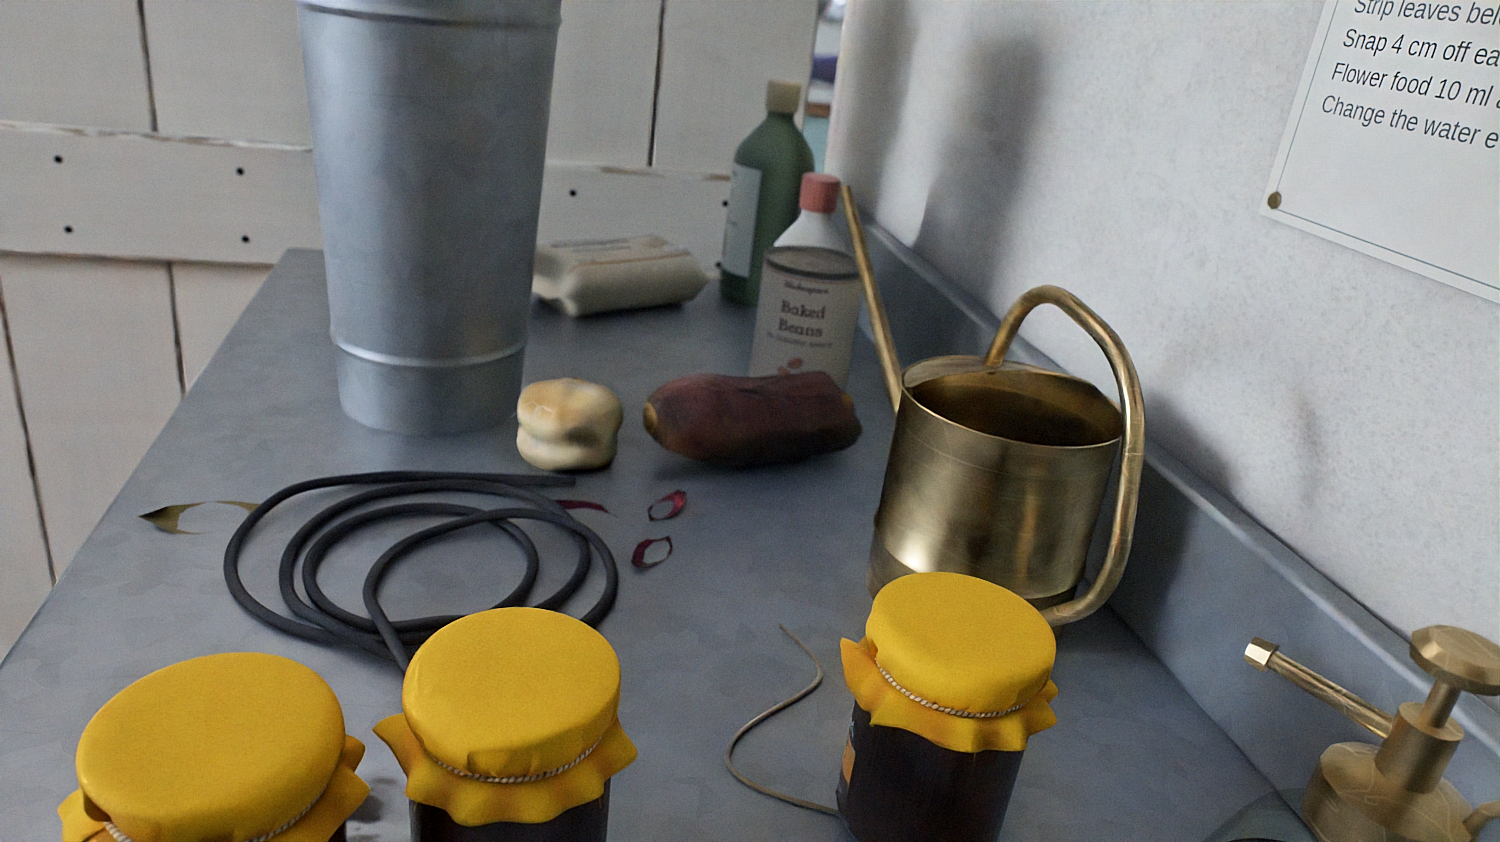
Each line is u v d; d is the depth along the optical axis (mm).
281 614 482
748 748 435
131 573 497
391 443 652
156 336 1114
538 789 299
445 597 509
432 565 533
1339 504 438
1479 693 251
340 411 686
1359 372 429
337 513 564
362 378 656
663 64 1090
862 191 1026
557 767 301
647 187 1120
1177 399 545
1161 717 484
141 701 284
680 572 554
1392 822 265
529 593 520
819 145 2313
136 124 1022
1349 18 434
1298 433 461
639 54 1082
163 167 1023
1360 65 428
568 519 566
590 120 1101
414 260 611
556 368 797
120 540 521
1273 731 445
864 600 549
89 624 459
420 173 588
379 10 545
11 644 1236
